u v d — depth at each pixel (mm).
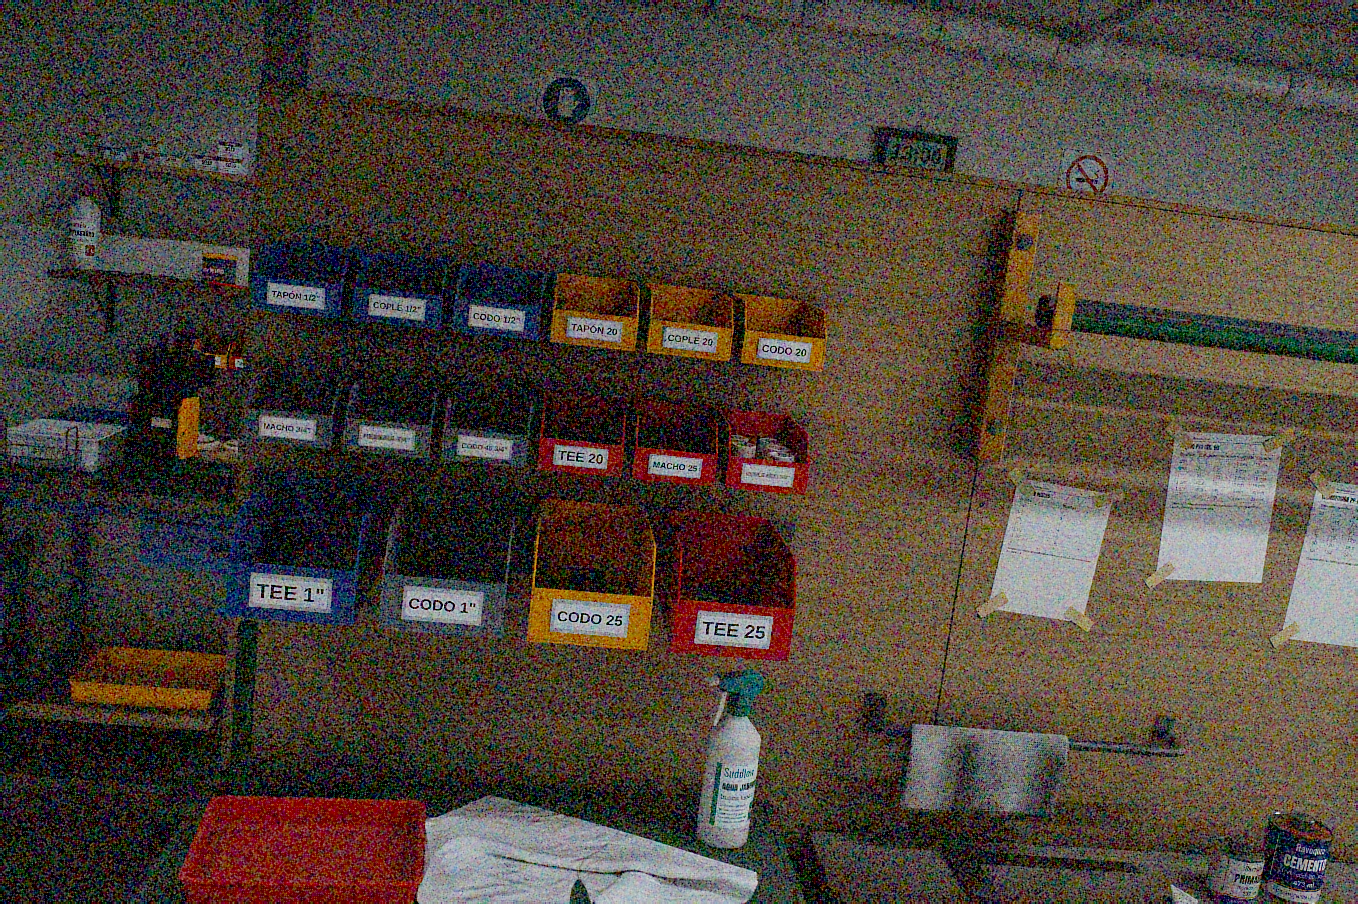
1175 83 3776
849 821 1824
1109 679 1825
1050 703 1822
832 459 1721
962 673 1799
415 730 1730
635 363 1669
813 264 1669
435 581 1438
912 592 1769
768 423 1682
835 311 1684
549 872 1518
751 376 1688
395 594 1437
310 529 1645
